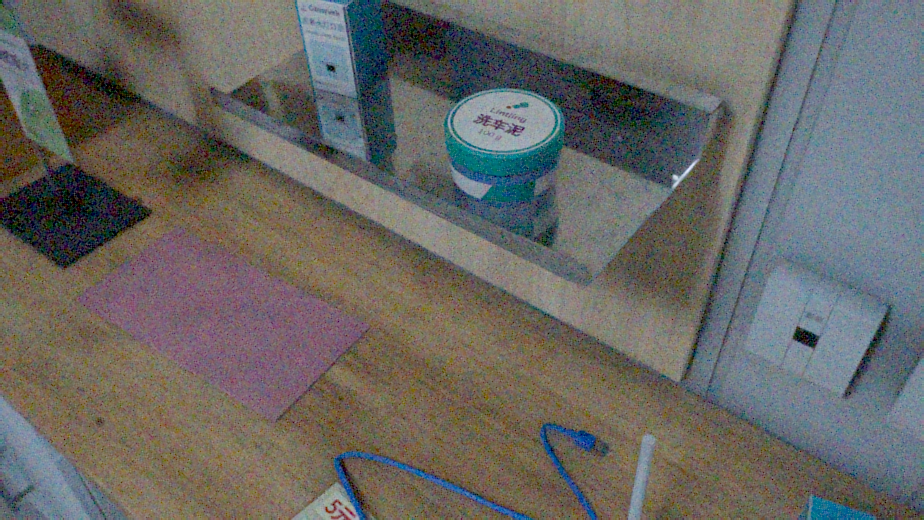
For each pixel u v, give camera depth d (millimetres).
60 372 823
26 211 1008
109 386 809
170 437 763
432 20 665
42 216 1001
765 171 614
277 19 869
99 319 878
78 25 1185
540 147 508
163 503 711
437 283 918
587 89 603
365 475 731
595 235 521
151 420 778
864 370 658
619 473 731
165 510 706
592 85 598
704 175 630
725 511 702
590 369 822
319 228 991
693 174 636
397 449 752
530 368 824
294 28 859
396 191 560
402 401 793
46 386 810
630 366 825
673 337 752
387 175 555
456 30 654
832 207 595
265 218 1006
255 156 1066
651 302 745
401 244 968
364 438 761
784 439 759
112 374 821
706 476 729
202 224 998
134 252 960
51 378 817
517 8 656
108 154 1112
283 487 722
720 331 735
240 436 763
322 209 1019
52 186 978
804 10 530
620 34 608
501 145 511
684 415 779
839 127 558
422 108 634
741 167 605
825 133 567
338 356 832
